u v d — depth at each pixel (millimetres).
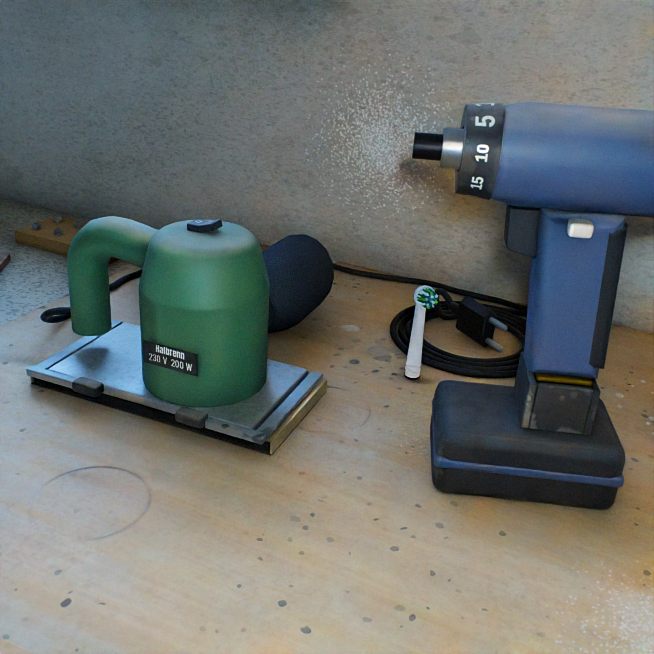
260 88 798
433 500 469
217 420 502
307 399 543
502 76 692
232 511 448
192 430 518
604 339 441
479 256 762
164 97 851
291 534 434
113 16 841
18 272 788
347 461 499
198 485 468
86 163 931
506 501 473
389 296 743
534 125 393
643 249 695
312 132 790
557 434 462
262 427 501
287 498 462
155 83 849
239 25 782
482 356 643
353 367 612
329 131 782
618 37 643
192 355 495
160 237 498
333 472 488
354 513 454
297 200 827
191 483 469
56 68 899
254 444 501
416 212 774
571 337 442
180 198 891
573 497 464
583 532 452
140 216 926
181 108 847
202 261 481
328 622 380
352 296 738
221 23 790
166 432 515
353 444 517
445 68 711
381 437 526
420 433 534
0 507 440
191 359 497
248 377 523
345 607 389
